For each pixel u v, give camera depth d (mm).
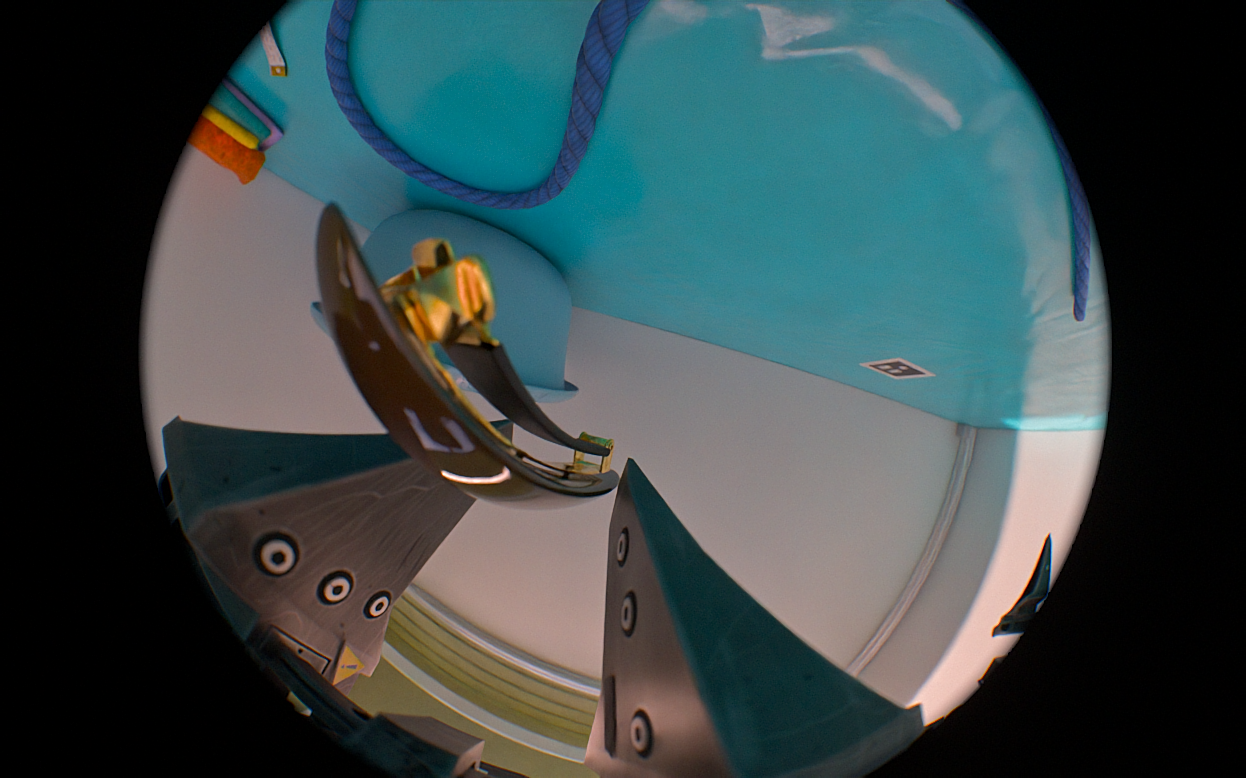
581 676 379
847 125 56
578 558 432
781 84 54
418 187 174
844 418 399
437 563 467
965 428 313
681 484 428
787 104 60
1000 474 193
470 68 67
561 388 287
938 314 117
